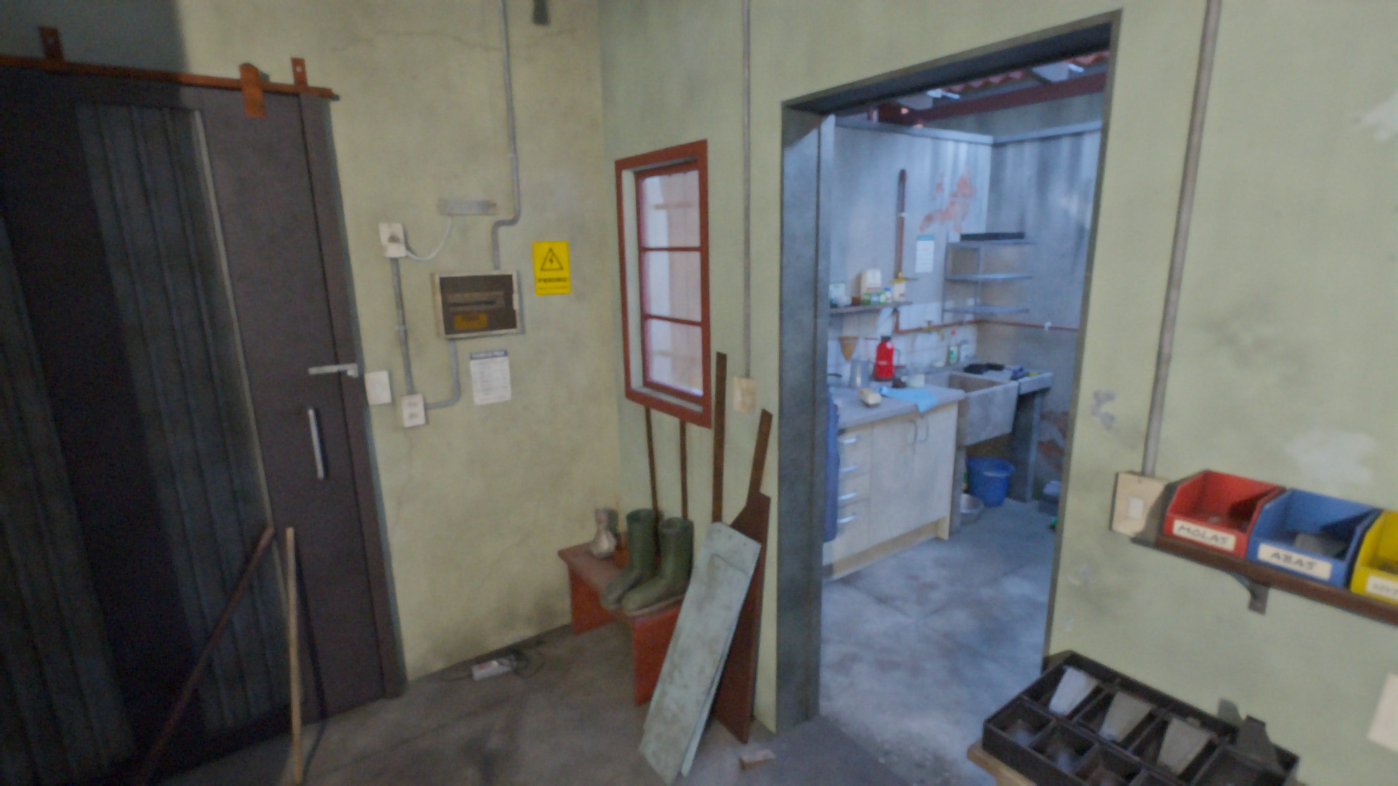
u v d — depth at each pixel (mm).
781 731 2329
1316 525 1025
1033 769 1091
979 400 3697
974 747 1177
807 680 2363
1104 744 1113
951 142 4026
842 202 3586
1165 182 1135
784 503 2137
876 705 2470
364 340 2351
